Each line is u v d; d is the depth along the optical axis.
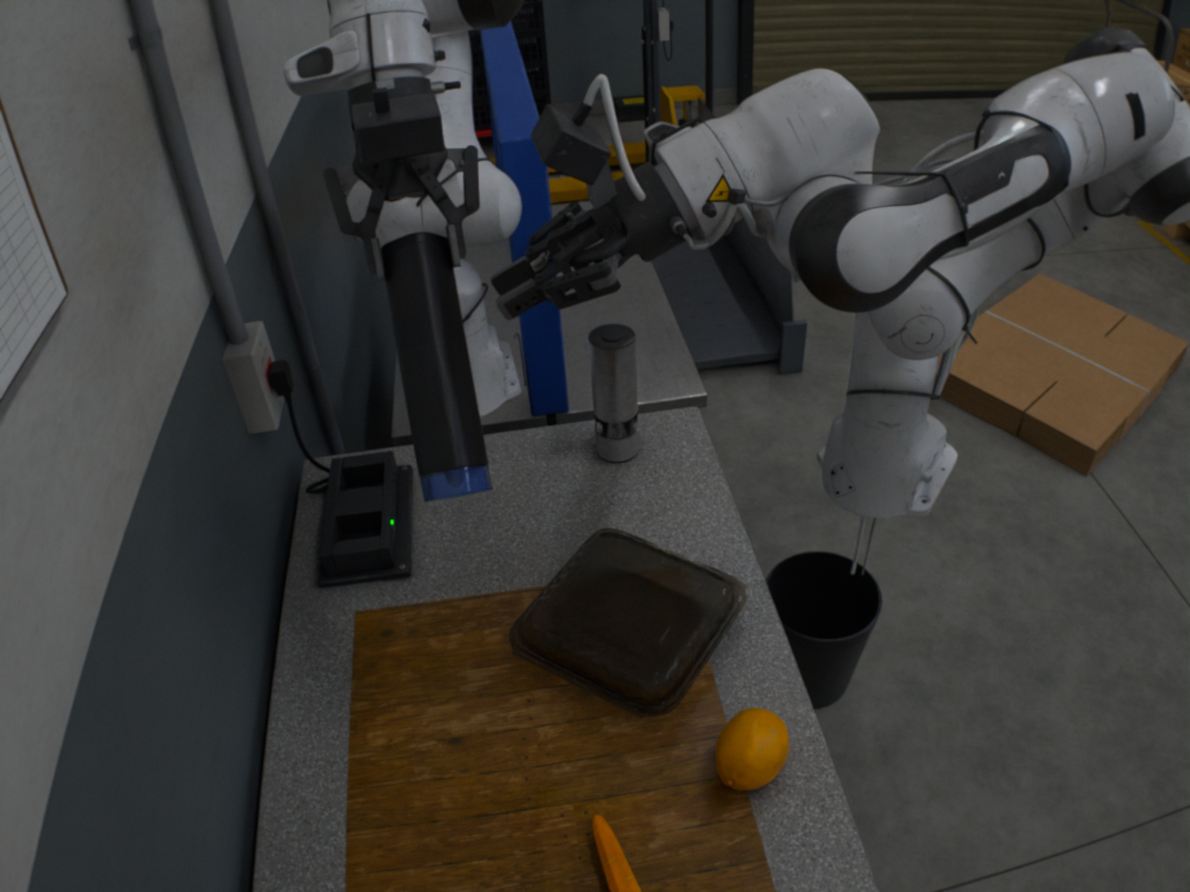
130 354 0.789
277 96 1.493
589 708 0.977
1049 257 3.555
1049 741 1.832
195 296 0.990
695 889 0.804
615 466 1.295
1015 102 0.689
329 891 0.814
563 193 4.044
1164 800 1.670
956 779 1.788
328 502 1.192
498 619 1.084
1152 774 1.725
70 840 0.537
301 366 1.486
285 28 1.592
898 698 1.967
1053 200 0.877
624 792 0.892
